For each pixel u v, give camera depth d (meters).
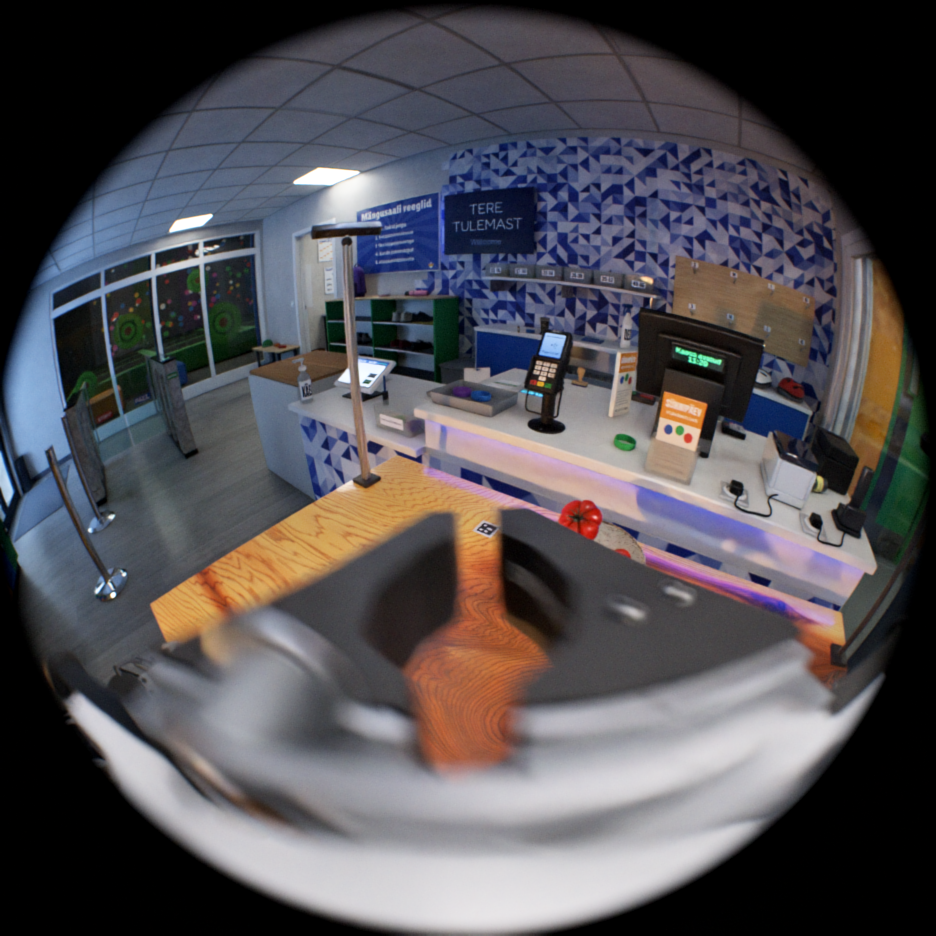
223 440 3.157
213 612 0.605
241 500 2.285
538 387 0.947
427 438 1.269
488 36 0.694
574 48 0.704
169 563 1.680
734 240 1.580
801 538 0.586
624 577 0.060
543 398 1.009
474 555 0.796
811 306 1.391
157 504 2.186
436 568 0.087
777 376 1.785
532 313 2.761
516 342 2.599
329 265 5.747
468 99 1.447
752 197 1.314
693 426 0.704
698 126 1.127
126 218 1.782
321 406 1.654
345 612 0.056
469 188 2.519
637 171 1.732
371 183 3.014
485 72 1.075
